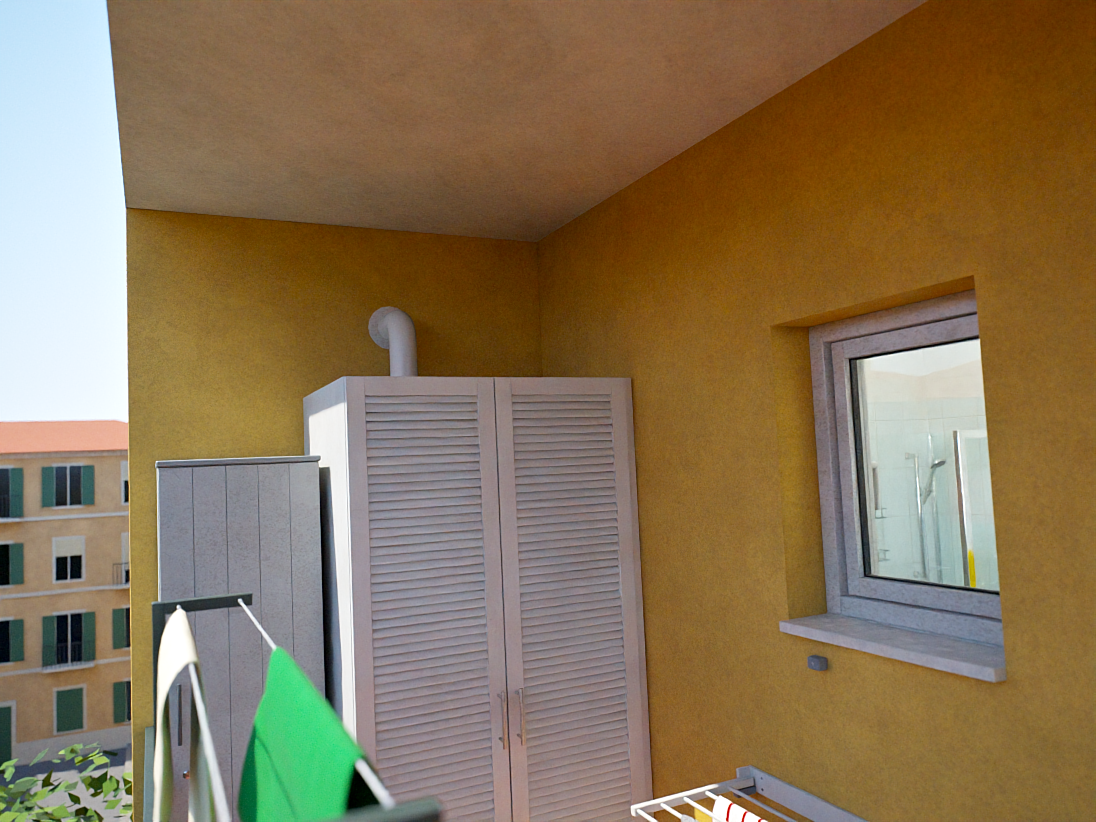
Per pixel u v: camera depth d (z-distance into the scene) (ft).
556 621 8.484
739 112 7.374
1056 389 4.889
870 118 6.119
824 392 7.143
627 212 9.234
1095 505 4.695
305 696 3.020
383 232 10.448
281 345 9.793
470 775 7.959
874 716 6.155
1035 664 5.026
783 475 7.071
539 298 11.341
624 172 8.786
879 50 6.036
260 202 9.225
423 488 7.980
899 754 5.953
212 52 5.921
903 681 5.913
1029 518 5.049
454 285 10.812
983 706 5.345
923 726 5.764
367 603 7.650
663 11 5.646
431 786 7.814
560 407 8.698
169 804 3.761
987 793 5.327
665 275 8.571
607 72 6.499
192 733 4.825
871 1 5.638
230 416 9.483
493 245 11.102
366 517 7.708
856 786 6.322
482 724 8.066
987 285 5.283
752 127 7.312
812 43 6.183
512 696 8.200
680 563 8.392
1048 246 4.922
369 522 7.749
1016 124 5.093
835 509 7.072
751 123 7.323
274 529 8.155
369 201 9.359
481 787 8.011
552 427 8.668
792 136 6.860
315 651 8.234
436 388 8.108
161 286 9.274
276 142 7.577
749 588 7.427
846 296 6.351
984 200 5.294
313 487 8.350
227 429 9.458
